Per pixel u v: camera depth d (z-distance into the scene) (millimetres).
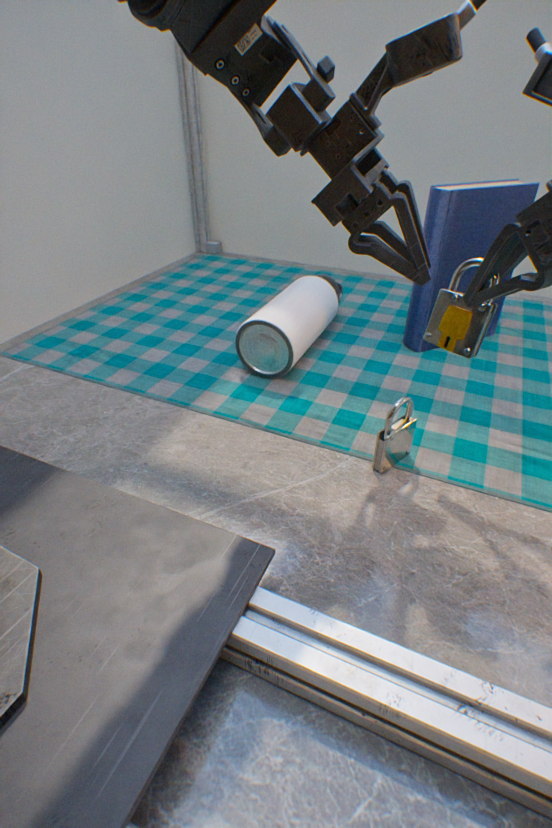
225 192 1064
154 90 892
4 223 680
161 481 467
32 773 229
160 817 250
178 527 359
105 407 576
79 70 734
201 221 1097
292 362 602
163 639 285
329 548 399
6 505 377
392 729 272
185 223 1083
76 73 730
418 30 291
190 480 468
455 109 805
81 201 797
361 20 794
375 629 339
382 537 409
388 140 872
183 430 538
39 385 619
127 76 824
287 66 340
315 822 248
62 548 342
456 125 816
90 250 841
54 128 718
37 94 680
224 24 282
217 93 956
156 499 446
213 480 468
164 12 260
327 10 806
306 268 1042
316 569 381
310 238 1038
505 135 795
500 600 359
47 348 707
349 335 752
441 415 565
